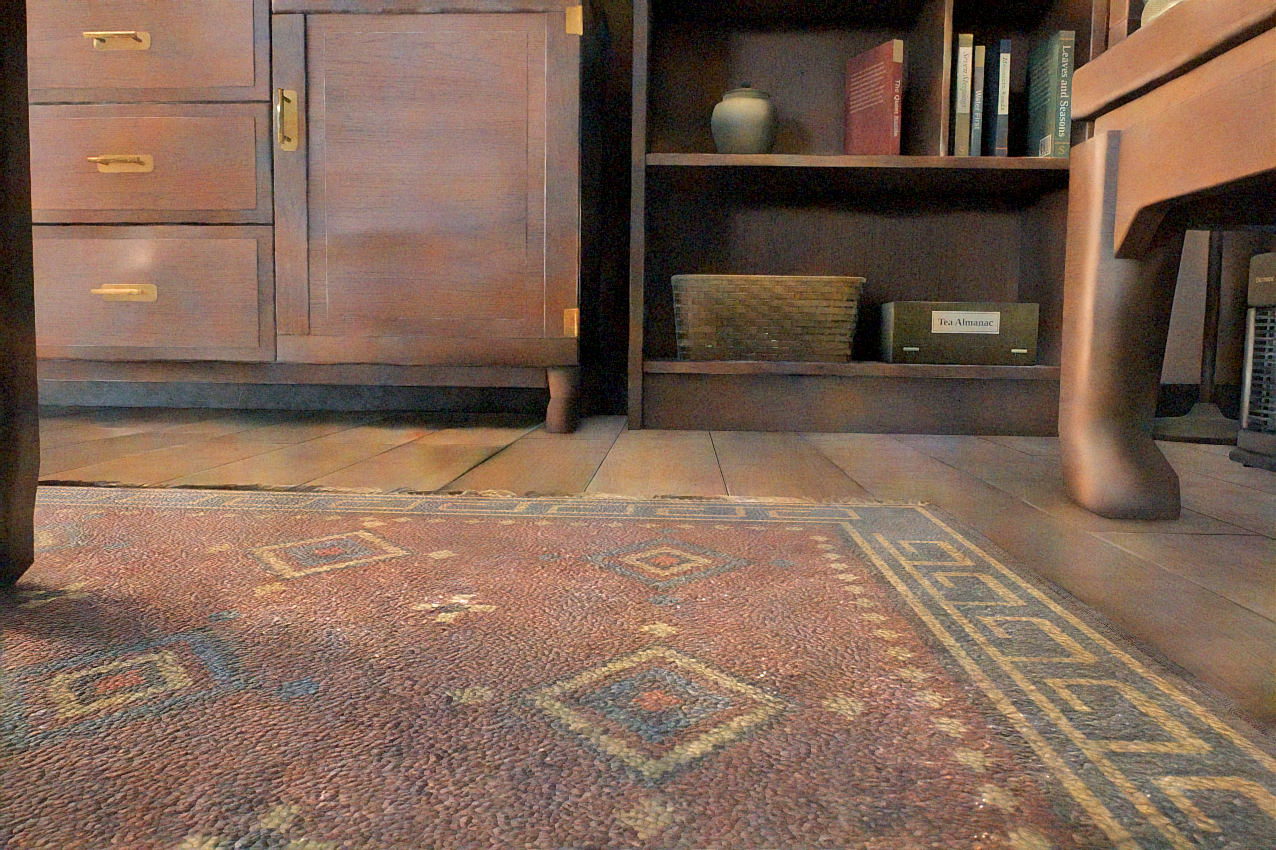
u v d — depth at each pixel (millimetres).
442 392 1920
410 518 796
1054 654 471
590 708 397
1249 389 1245
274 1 1471
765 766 345
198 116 1496
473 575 612
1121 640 498
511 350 1509
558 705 399
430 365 1542
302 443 1361
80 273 1526
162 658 447
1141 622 545
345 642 476
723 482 1060
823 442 1472
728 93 1676
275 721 377
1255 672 462
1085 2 1542
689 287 1622
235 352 1529
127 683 414
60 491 899
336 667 440
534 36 1466
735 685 425
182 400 1946
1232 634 523
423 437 1460
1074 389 903
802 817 308
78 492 895
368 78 1482
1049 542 761
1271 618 556
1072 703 407
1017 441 1522
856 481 1079
